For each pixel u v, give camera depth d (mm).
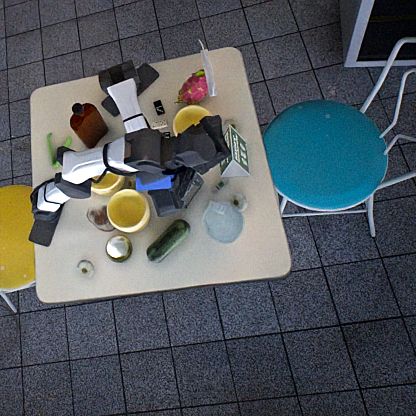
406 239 1979
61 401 2094
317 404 1850
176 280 1438
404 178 1513
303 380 1890
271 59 2435
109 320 2168
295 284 2025
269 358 1949
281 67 2405
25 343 2228
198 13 2654
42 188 1464
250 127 1554
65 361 2154
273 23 2508
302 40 2432
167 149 1095
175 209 1264
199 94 1582
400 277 1934
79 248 1554
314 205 1700
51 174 1680
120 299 2190
